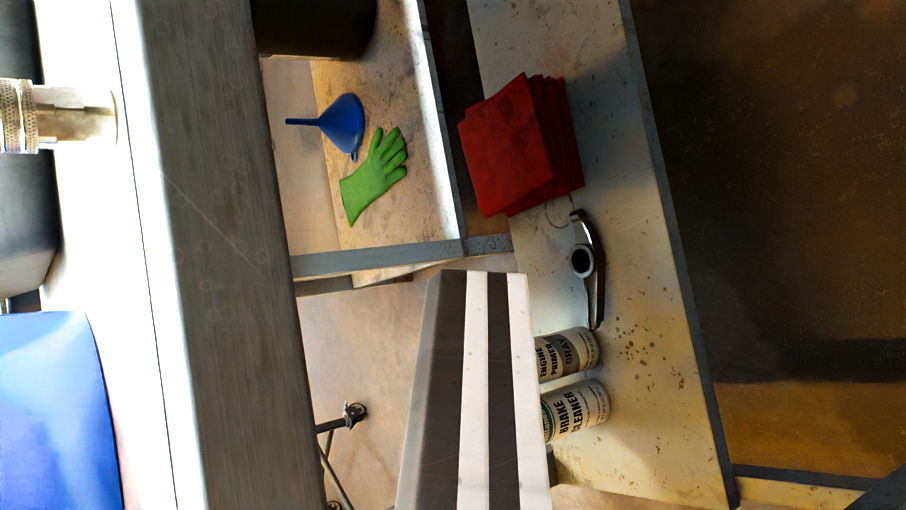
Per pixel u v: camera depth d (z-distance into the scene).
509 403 0.071
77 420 0.336
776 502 0.764
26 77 0.497
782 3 0.916
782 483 0.756
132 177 0.247
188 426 0.214
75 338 0.370
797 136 0.914
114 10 0.250
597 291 0.893
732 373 1.026
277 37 1.354
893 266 0.833
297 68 2.274
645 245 0.851
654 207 0.834
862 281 0.863
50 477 0.319
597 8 0.882
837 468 0.910
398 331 1.862
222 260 0.228
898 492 0.637
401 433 1.898
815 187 0.901
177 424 0.224
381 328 1.943
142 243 0.244
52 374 0.345
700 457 0.812
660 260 0.834
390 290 1.880
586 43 0.902
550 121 0.919
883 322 0.848
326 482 2.379
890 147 0.824
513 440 0.067
